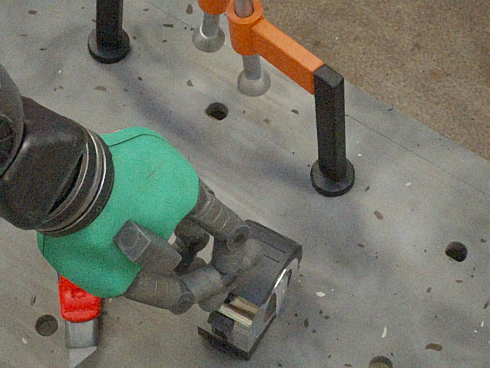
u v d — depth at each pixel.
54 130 0.578
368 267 0.840
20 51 0.921
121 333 0.818
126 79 0.909
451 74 1.925
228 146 0.883
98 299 0.813
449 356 0.810
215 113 0.956
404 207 0.860
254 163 0.877
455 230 0.852
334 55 1.941
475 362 0.808
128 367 0.807
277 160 0.878
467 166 0.875
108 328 0.820
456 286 0.833
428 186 0.868
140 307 0.826
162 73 0.912
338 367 0.807
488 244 0.847
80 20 0.934
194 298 0.718
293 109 0.897
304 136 0.887
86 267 0.650
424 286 0.833
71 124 0.591
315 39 1.955
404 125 0.891
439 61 1.936
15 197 0.571
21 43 0.925
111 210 0.626
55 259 0.649
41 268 0.840
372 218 0.857
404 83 1.917
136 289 0.679
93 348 0.803
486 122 1.884
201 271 0.724
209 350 0.812
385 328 0.819
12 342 0.815
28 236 0.851
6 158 0.550
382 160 0.878
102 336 0.817
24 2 0.942
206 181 0.870
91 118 0.894
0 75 0.549
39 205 0.583
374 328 0.819
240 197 0.864
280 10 1.981
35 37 0.927
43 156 0.573
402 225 0.854
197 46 0.872
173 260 0.640
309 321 0.822
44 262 0.842
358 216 0.857
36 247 0.847
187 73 0.912
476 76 1.923
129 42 0.916
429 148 0.882
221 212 0.686
